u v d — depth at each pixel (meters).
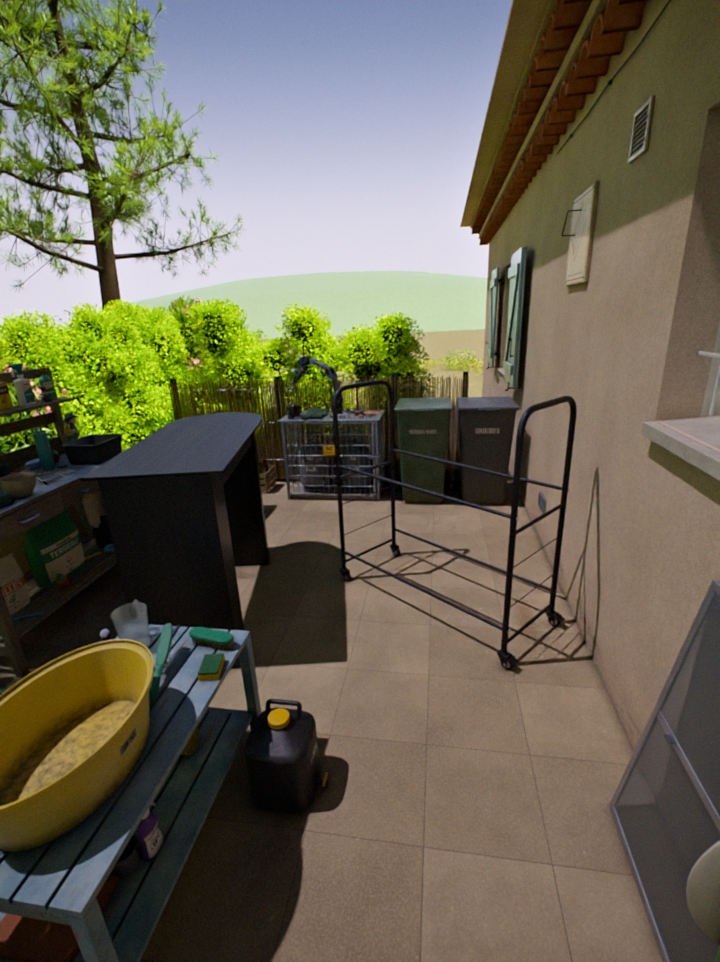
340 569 3.146
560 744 1.896
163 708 1.425
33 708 1.306
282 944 1.325
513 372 4.334
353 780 1.786
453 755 1.870
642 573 1.800
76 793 1.062
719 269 1.529
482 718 2.034
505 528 3.811
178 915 1.401
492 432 4.002
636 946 1.288
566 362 2.913
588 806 1.655
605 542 2.197
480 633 2.575
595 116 2.431
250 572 3.313
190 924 1.378
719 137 1.418
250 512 3.264
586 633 2.452
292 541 3.751
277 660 2.438
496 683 2.223
